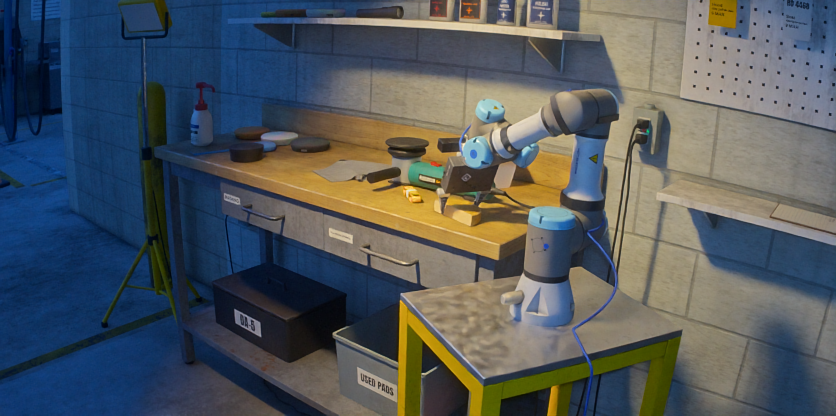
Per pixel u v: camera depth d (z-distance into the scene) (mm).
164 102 2981
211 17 2791
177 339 2761
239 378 2514
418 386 1419
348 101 2391
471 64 2037
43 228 3998
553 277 1240
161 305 3062
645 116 1688
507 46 1944
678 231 1762
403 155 1824
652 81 1701
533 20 1725
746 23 1486
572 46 1817
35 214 4273
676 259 1785
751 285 1662
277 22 2172
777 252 1596
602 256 1928
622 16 1701
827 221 1418
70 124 4096
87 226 4082
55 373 2369
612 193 1860
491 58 1989
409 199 1739
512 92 1976
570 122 1166
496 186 1889
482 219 1616
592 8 1748
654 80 1697
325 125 2450
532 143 1264
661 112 1682
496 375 1077
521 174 1994
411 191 1745
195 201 3198
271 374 2195
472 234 1508
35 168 5591
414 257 1632
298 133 2554
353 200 1716
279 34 2419
